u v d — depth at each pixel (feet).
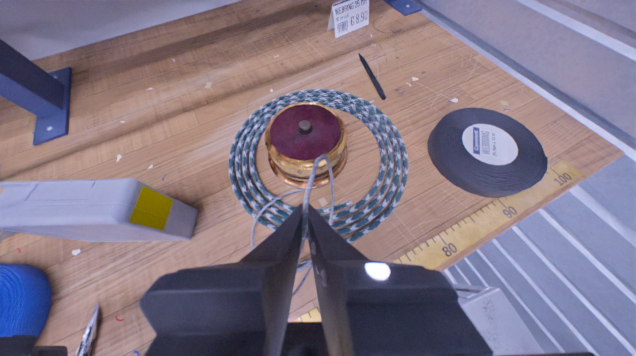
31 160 1.013
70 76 1.282
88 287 0.746
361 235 0.769
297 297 0.708
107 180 0.561
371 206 0.817
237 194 0.861
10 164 1.006
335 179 0.904
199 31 1.470
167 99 1.170
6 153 1.038
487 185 0.778
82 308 0.717
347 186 0.887
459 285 1.111
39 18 1.262
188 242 0.805
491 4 1.157
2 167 1.000
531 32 1.063
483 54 1.300
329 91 1.117
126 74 1.284
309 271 0.694
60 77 1.269
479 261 2.117
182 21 1.539
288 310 0.288
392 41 1.333
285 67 1.257
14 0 1.171
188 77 1.249
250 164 0.926
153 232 0.644
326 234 0.288
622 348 1.305
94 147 1.034
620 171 0.994
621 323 1.253
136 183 0.572
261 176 0.922
